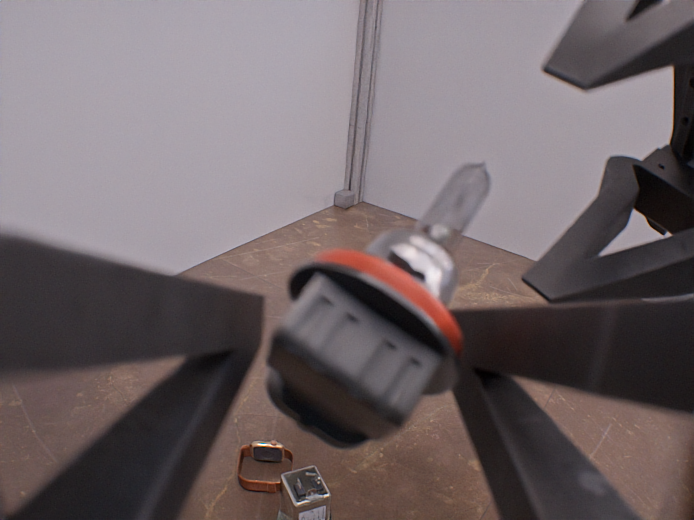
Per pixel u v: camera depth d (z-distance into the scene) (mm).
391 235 89
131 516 51
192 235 736
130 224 638
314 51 815
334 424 93
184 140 665
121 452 60
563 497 58
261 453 446
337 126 939
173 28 586
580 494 58
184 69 624
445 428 510
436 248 86
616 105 705
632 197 148
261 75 739
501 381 80
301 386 82
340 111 930
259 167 806
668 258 128
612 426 517
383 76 923
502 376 81
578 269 129
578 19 86
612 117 715
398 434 499
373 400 70
